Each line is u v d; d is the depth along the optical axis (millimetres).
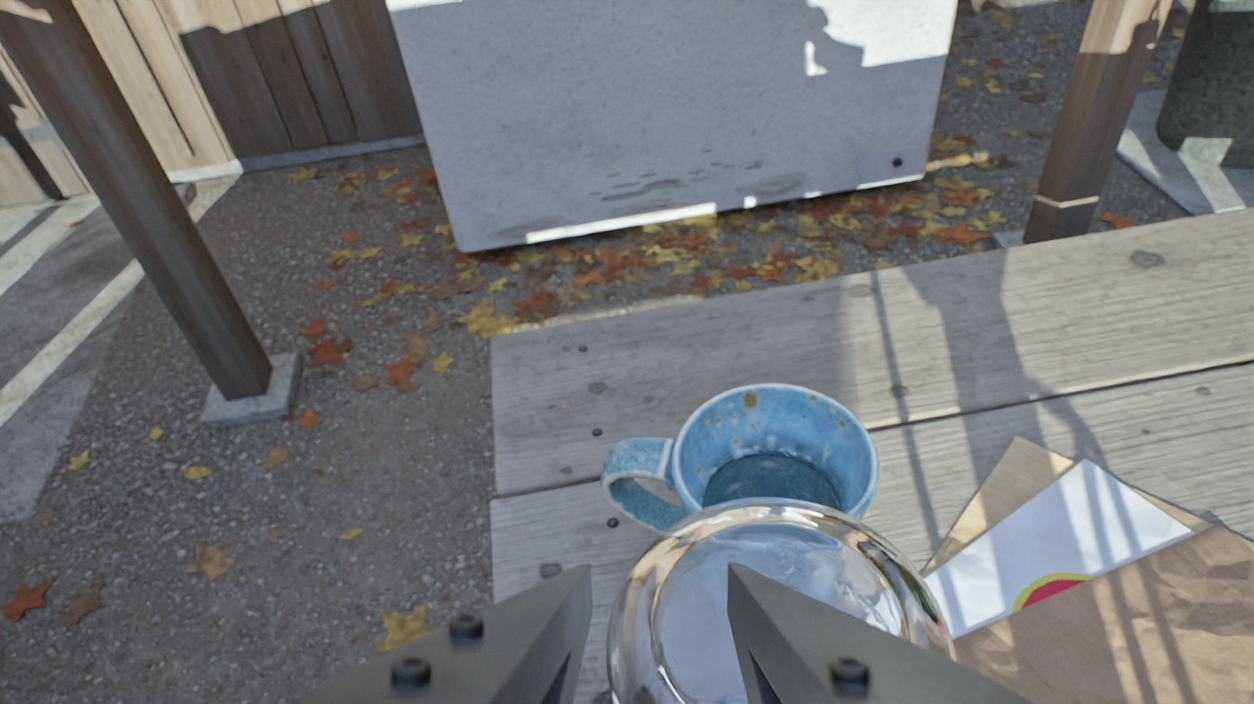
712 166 1938
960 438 472
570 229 1997
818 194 2041
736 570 133
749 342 549
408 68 1679
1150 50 1467
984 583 401
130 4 2134
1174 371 496
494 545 448
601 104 1788
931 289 571
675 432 496
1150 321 528
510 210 1934
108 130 1279
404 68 2358
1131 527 416
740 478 424
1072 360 509
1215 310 530
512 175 1872
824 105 1873
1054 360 510
